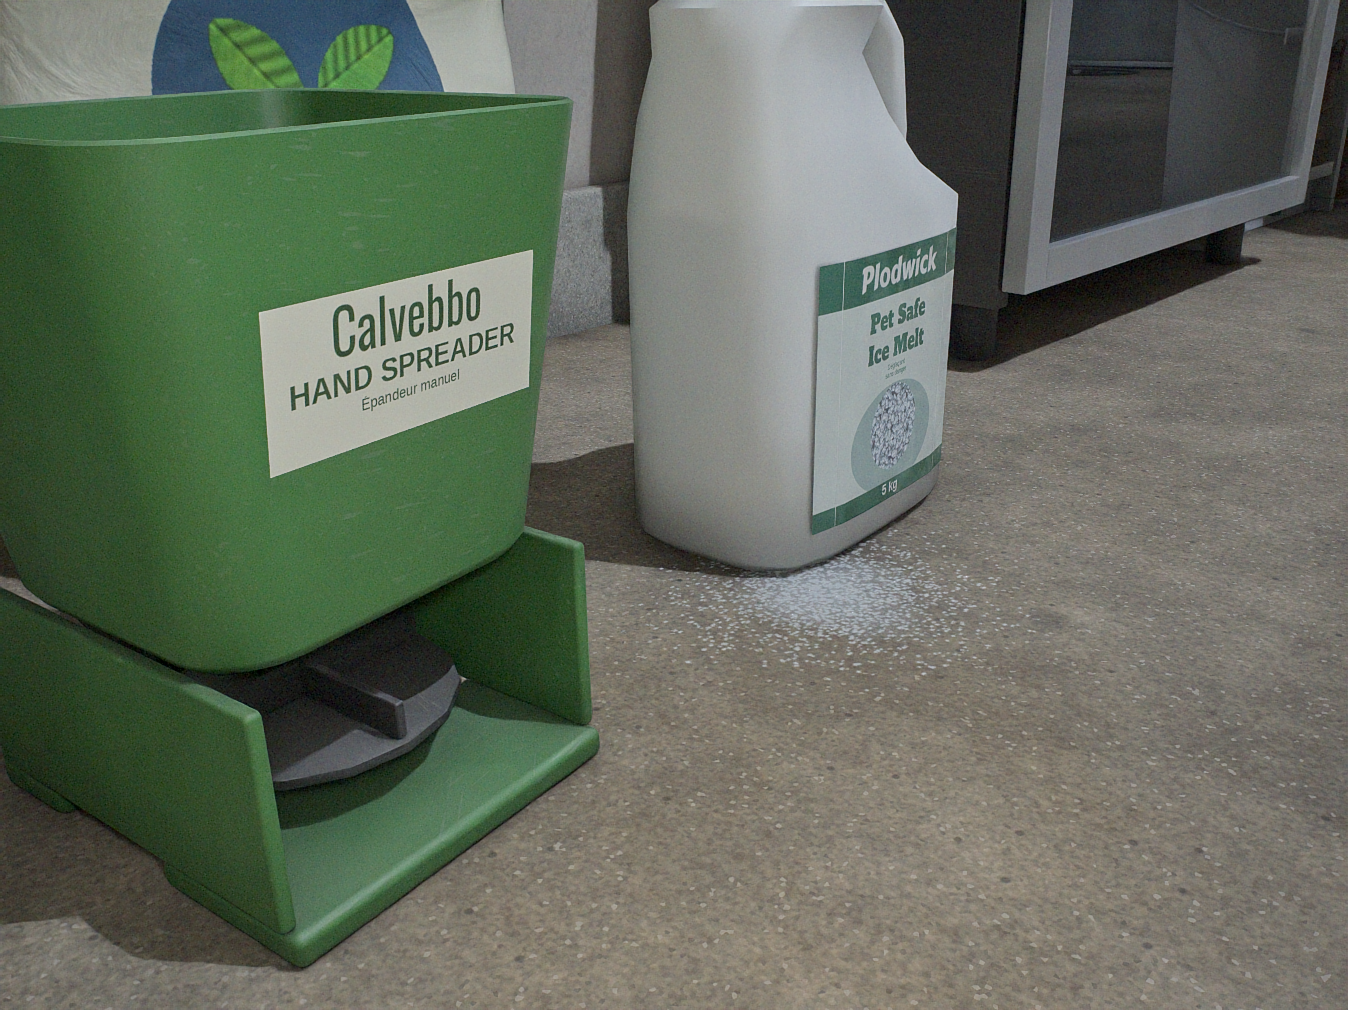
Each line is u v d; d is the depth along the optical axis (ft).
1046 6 2.677
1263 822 1.359
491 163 1.148
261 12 1.817
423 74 2.081
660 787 1.437
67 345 0.984
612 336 3.451
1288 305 3.684
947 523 2.162
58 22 1.685
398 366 1.124
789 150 1.718
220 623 1.091
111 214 0.892
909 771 1.460
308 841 1.290
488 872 1.299
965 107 2.872
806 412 1.863
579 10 3.306
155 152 0.879
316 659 1.428
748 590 1.923
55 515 1.144
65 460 1.079
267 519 1.065
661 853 1.324
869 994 1.130
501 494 1.321
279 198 0.968
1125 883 1.268
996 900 1.246
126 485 1.030
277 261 0.986
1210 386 2.914
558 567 1.423
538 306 1.274
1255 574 1.950
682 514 2.002
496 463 1.297
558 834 1.357
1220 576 1.945
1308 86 3.997
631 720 1.574
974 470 2.408
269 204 0.962
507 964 1.173
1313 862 1.294
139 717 1.183
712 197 1.775
